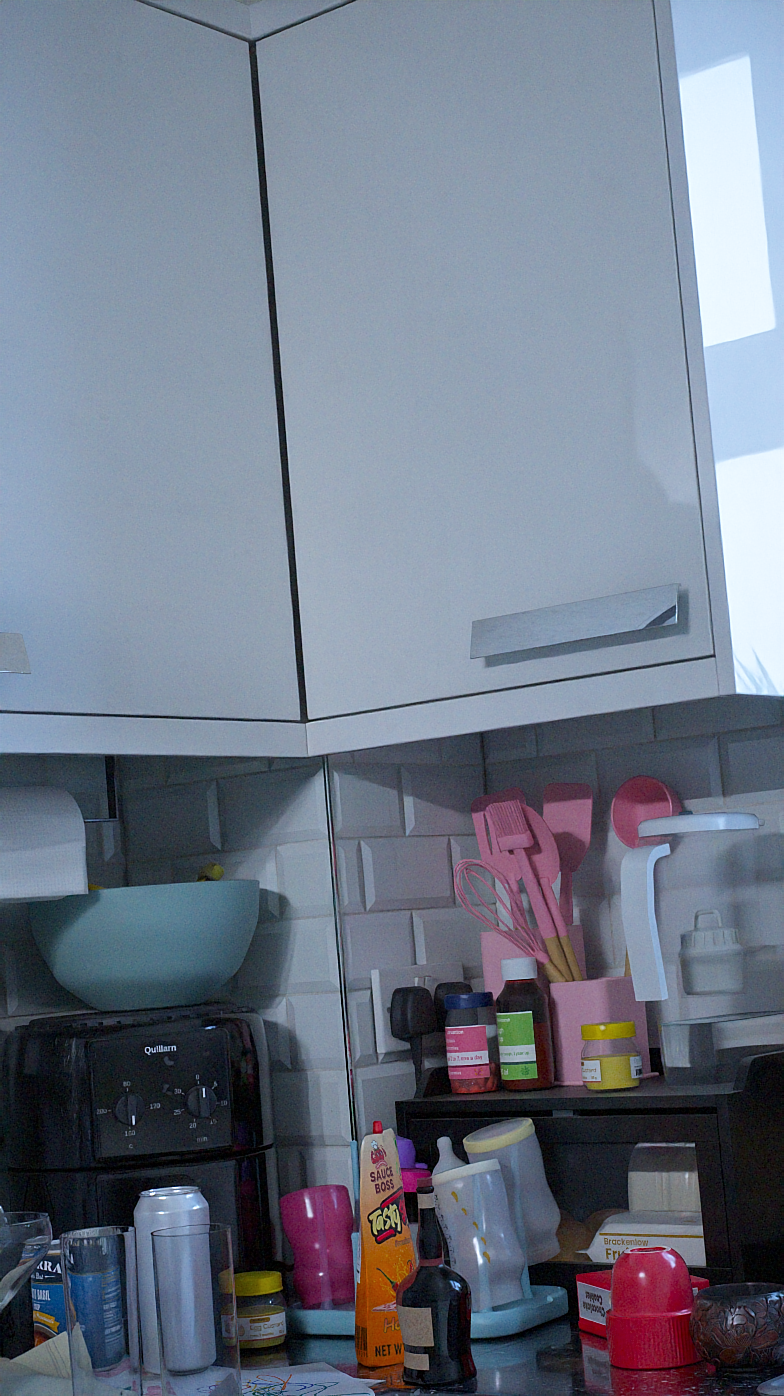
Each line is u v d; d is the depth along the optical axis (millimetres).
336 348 2312
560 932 2361
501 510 2177
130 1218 2147
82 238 2165
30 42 2144
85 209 2173
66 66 2177
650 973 2123
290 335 2351
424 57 2251
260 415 2332
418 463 2242
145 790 2527
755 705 2355
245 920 2288
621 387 2096
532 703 2148
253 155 2376
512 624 2133
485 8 2205
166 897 2223
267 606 2304
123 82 2236
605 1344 1994
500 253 2186
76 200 2165
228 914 2262
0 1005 2376
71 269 2148
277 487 2339
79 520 2115
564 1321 2125
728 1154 2077
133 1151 2155
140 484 2184
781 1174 2137
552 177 2151
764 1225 2102
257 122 2419
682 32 2084
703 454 2039
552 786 2452
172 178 2274
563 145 2144
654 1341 1868
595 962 2472
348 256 2305
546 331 2150
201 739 2205
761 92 2189
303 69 2350
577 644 2118
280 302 2361
